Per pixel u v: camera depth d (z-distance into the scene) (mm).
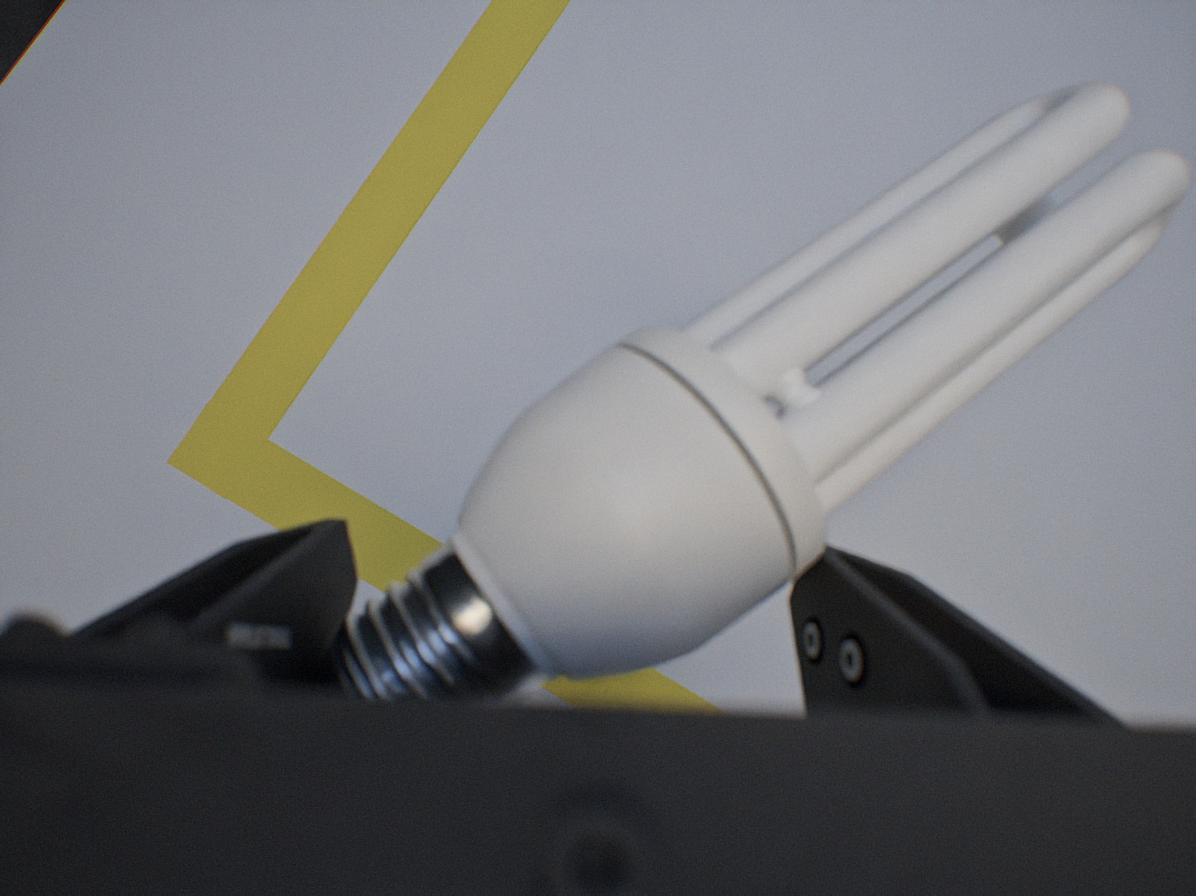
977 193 100
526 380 336
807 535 87
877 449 103
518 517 83
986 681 83
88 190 338
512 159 347
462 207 344
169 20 347
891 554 334
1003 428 342
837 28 359
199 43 347
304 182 342
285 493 327
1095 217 102
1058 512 339
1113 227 103
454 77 349
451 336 337
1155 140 359
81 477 325
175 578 81
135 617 76
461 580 86
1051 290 100
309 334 335
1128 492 341
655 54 355
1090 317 349
